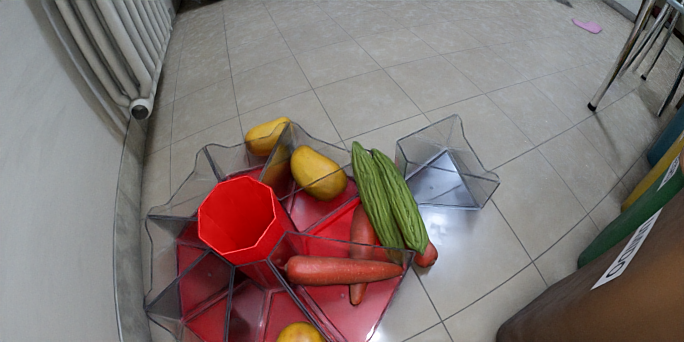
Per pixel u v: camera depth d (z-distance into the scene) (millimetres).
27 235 184
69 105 337
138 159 581
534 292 382
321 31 891
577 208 460
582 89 682
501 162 539
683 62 410
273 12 1045
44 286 186
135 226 478
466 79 700
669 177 198
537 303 317
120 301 333
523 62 756
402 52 784
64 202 285
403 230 358
